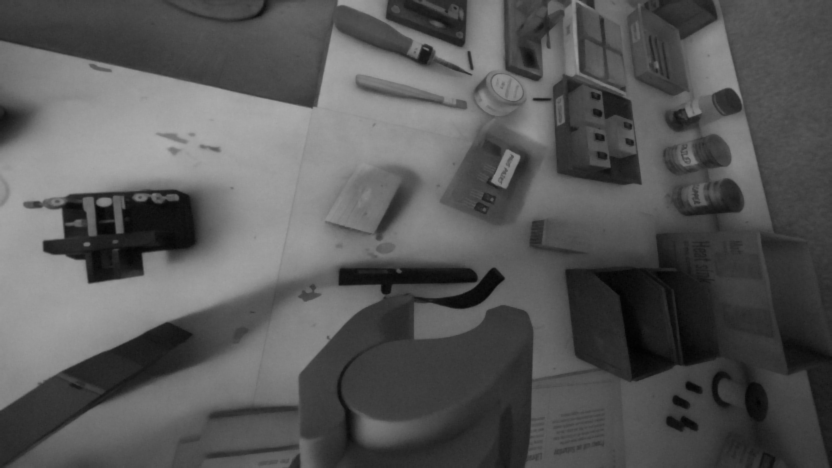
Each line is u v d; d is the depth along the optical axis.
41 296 0.185
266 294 0.237
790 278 0.455
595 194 0.448
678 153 0.535
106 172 0.210
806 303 0.435
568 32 0.485
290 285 0.246
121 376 0.142
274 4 1.110
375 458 0.067
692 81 0.689
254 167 0.252
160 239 0.190
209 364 0.213
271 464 0.212
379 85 0.307
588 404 0.352
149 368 0.199
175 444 0.197
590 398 0.356
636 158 0.467
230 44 1.013
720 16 0.655
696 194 0.509
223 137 0.247
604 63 0.486
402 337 0.156
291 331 0.239
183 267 0.218
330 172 0.280
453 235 0.324
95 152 0.210
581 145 0.423
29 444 0.119
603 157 0.414
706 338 0.391
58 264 0.191
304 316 0.246
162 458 0.193
